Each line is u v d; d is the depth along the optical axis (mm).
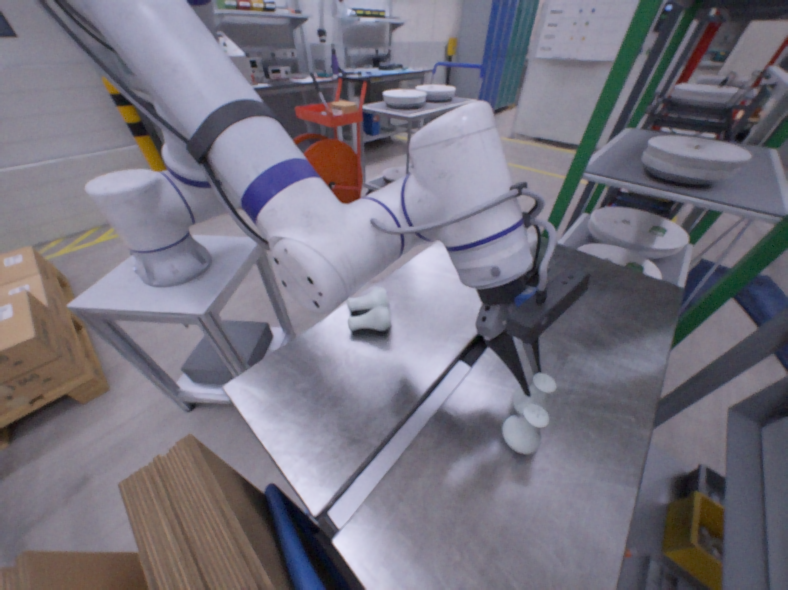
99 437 1149
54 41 1878
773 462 498
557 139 4158
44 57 1878
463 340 572
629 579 716
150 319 798
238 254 968
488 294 364
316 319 1632
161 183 753
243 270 946
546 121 4139
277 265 325
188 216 813
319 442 428
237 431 1170
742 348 657
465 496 378
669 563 738
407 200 354
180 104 290
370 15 3211
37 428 1174
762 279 1896
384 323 557
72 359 1178
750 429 571
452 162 292
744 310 1705
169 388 1098
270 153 296
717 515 738
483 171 293
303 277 299
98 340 1512
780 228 564
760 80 2073
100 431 1167
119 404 1252
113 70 2206
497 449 422
